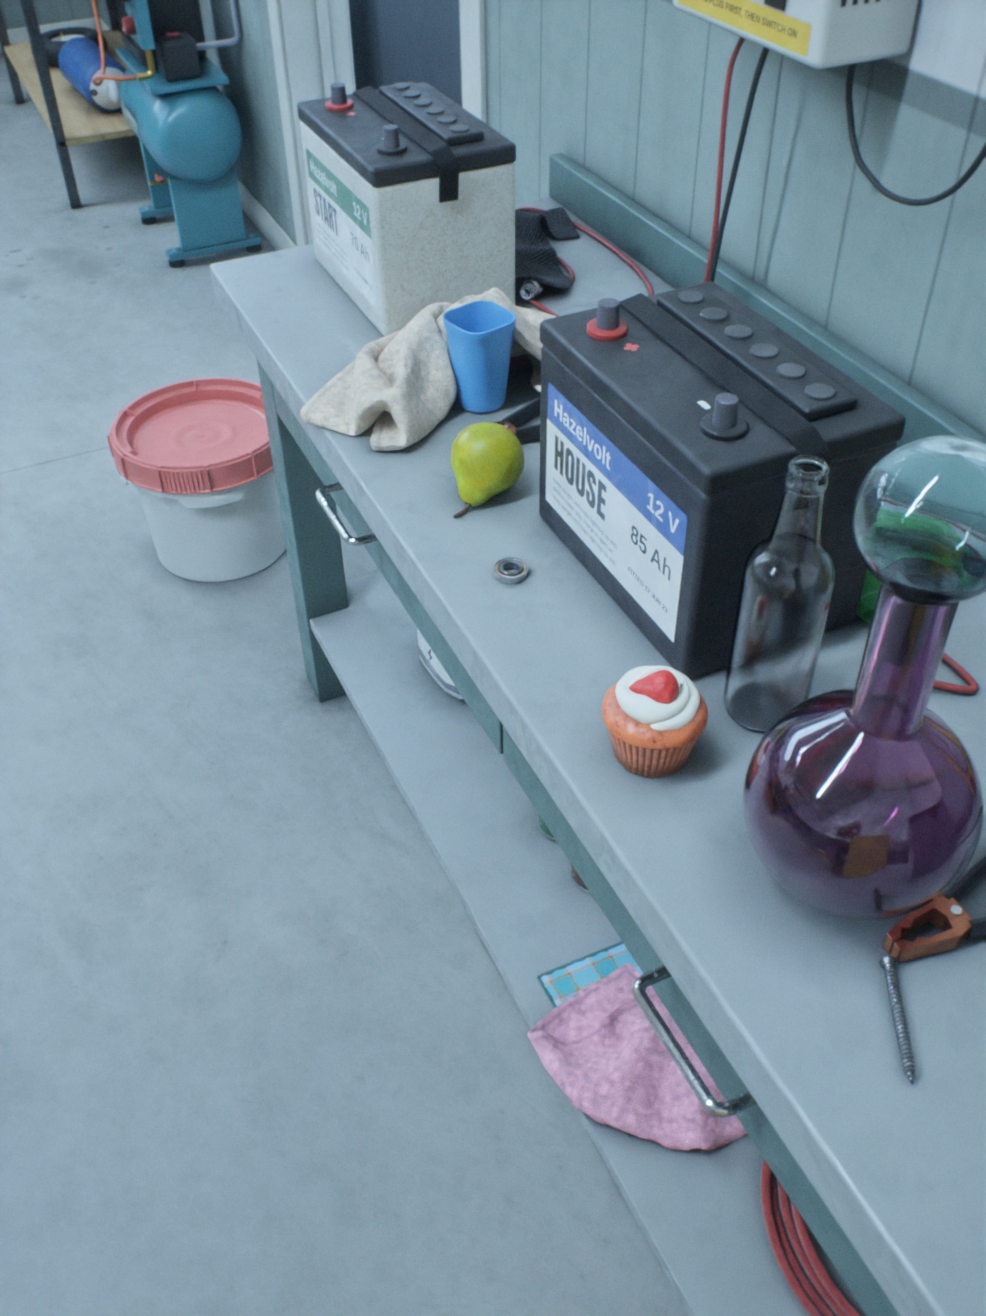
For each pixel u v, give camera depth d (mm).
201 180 3122
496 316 1241
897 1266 622
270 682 2018
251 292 1497
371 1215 1350
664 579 922
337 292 1492
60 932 1646
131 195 3693
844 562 939
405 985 1574
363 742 1909
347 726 1936
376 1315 1270
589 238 1601
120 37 4326
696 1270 1127
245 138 3327
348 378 1317
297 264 1557
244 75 3141
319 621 1855
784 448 837
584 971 1375
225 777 1858
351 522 1401
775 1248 1128
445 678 1691
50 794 1838
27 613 2169
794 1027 720
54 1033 1530
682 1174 1197
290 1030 1527
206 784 1847
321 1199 1364
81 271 3277
